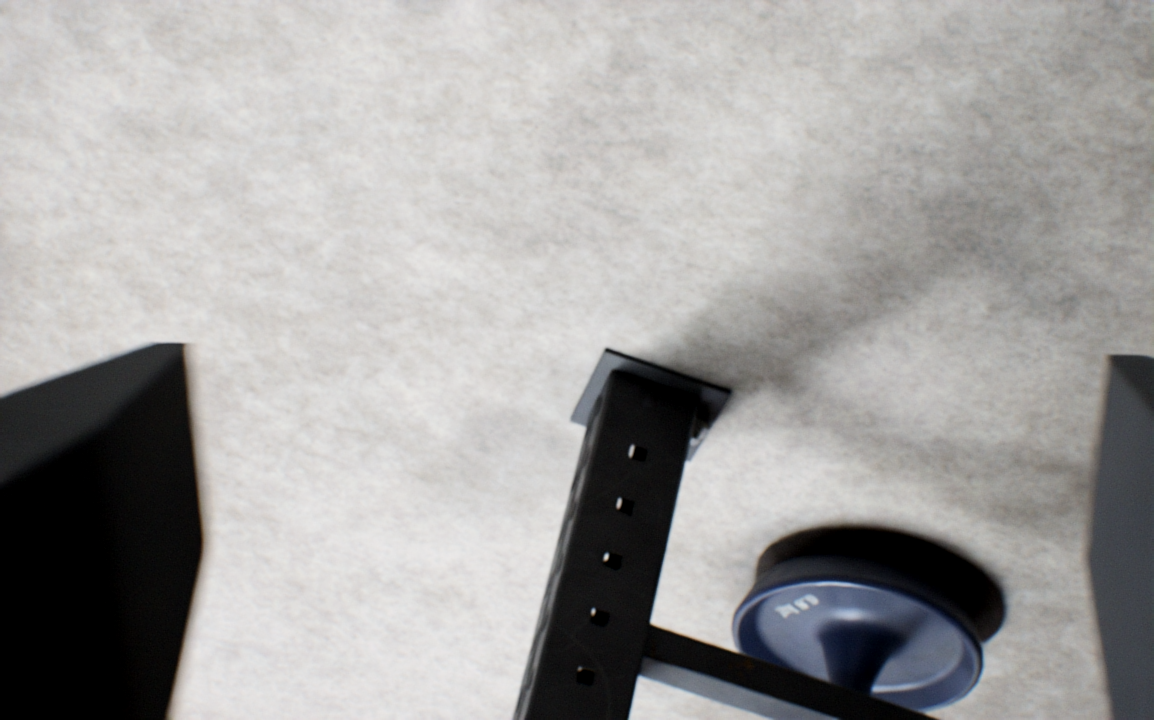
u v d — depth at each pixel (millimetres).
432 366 2068
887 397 1972
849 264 1852
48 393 91
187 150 1909
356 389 2119
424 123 1826
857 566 2102
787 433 2039
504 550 2276
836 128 1738
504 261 1936
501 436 2129
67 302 2106
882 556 2153
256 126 1869
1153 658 89
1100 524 101
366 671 2516
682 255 1884
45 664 83
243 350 2108
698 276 1900
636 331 1972
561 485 2170
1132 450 94
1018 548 2100
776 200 1812
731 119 1753
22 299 2116
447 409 2114
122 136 1912
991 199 1763
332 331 2059
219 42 1802
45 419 87
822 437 2033
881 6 1637
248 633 2504
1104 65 1638
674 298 1928
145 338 2124
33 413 88
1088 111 1674
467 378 2072
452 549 2294
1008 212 1770
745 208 1826
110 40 1826
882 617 2147
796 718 1926
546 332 1998
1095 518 102
